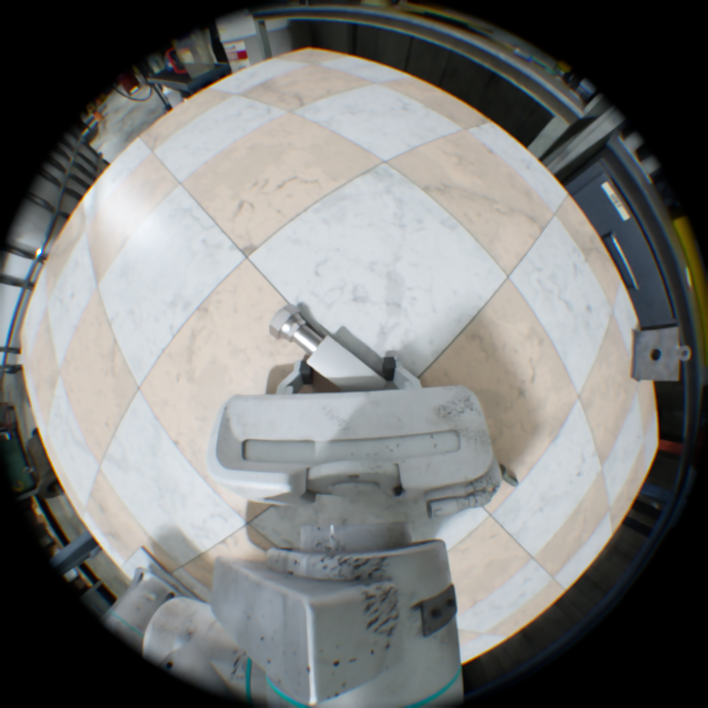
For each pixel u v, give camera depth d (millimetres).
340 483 112
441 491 113
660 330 162
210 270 210
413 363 214
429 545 69
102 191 206
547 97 133
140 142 211
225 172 214
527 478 215
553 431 218
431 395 152
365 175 219
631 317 234
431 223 219
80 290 200
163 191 210
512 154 232
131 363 203
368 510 208
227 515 202
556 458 217
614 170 144
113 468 195
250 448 125
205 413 205
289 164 217
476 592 207
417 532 208
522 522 213
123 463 197
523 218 226
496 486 112
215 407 206
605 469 221
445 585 57
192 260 210
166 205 210
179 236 210
